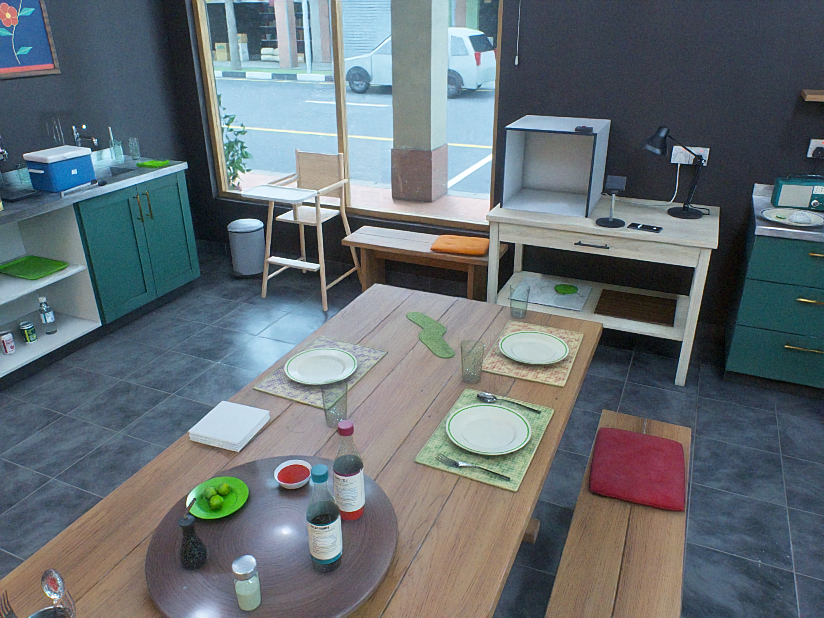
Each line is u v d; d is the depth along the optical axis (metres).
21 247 3.695
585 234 3.152
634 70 3.319
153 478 1.520
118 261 3.714
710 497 2.515
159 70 4.420
